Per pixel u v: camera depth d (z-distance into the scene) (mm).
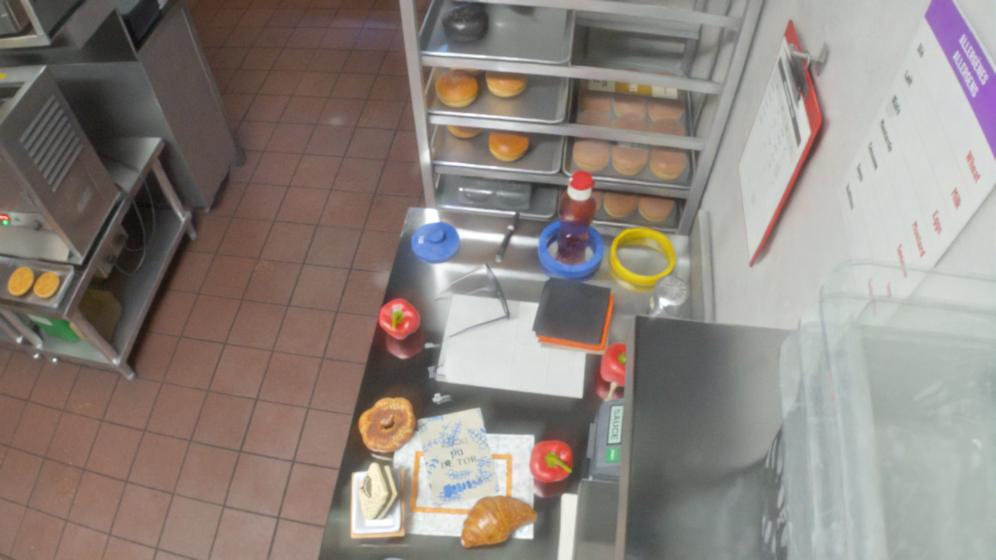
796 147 838
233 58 3408
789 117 873
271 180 2874
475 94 1507
